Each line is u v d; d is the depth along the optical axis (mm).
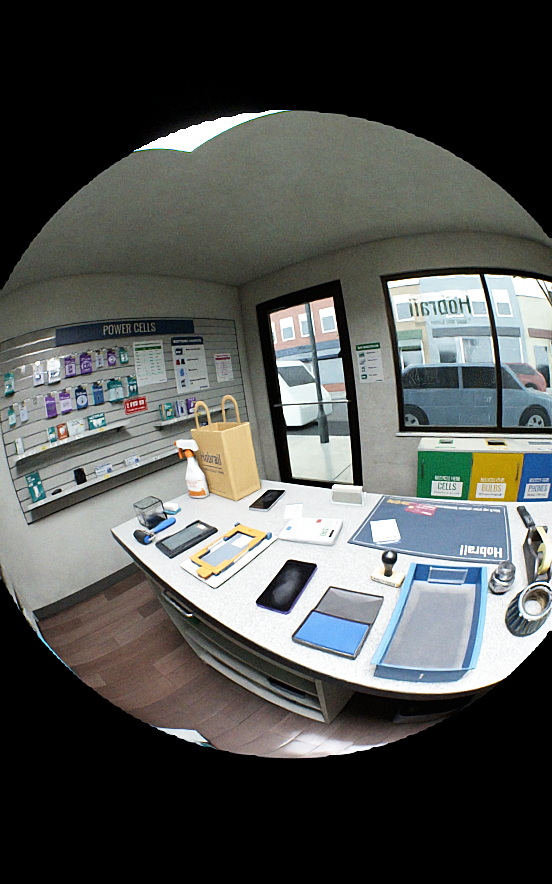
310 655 298
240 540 637
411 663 235
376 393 2160
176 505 840
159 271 1772
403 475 2195
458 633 255
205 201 997
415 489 2157
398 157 593
